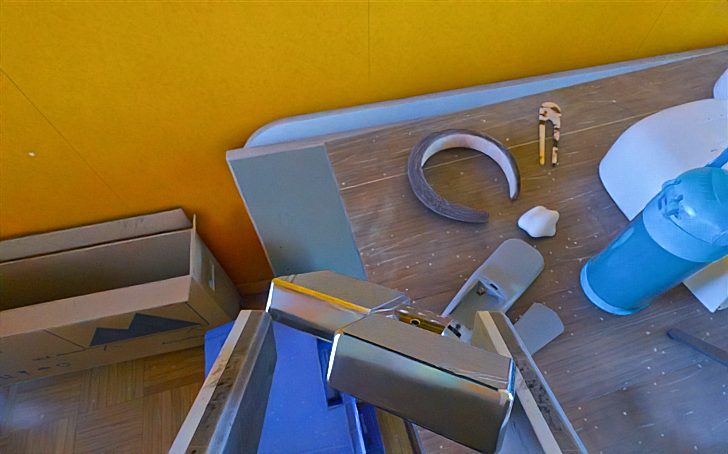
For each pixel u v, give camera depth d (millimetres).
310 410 741
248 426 93
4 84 575
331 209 875
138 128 683
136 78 607
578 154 569
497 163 566
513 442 88
